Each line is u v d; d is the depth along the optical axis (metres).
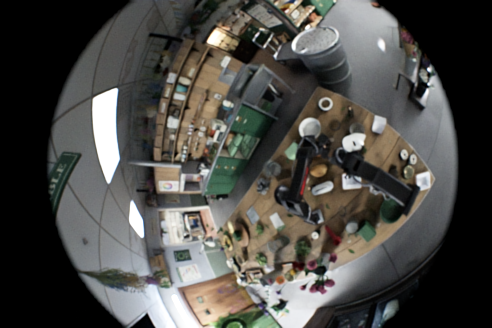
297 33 1.263
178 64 1.111
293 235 0.806
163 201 3.570
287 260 0.798
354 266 0.789
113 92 0.488
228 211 3.345
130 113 1.226
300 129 0.805
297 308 1.110
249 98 1.642
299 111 1.780
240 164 2.571
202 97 1.681
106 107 0.464
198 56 1.173
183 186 2.315
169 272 1.834
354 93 1.028
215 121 1.774
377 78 0.664
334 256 0.398
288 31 1.362
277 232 0.929
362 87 0.906
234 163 2.458
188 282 1.895
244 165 2.655
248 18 1.759
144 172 3.127
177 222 6.642
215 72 1.515
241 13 1.609
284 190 0.918
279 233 0.912
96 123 0.365
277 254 0.889
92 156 0.386
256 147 2.546
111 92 0.449
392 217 0.284
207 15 1.375
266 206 1.059
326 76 0.995
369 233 0.347
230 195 3.291
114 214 0.788
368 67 0.713
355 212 0.491
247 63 3.234
